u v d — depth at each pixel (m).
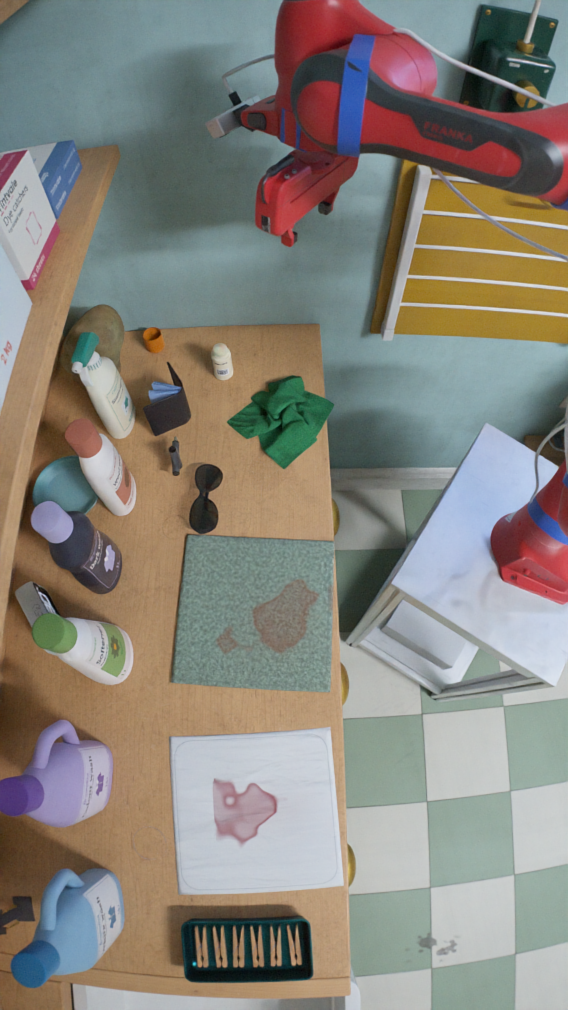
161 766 0.782
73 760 0.640
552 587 0.955
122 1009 0.772
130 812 0.750
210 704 0.824
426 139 0.372
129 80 0.602
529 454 1.086
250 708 0.822
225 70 0.603
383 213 0.859
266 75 0.613
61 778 0.601
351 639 1.627
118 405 0.934
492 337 1.154
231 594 0.894
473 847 1.468
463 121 0.346
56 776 0.593
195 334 1.126
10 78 0.564
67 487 0.971
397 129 0.374
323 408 1.046
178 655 0.850
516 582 0.963
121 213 0.835
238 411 1.044
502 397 1.420
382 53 0.364
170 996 0.806
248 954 0.660
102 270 0.959
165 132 0.693
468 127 0.348
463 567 0.985
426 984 1.281
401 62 0.374
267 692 0.833
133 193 0.797
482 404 1.456
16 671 0.835
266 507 0.962
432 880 1.428
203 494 0.972
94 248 0.904
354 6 0.369
